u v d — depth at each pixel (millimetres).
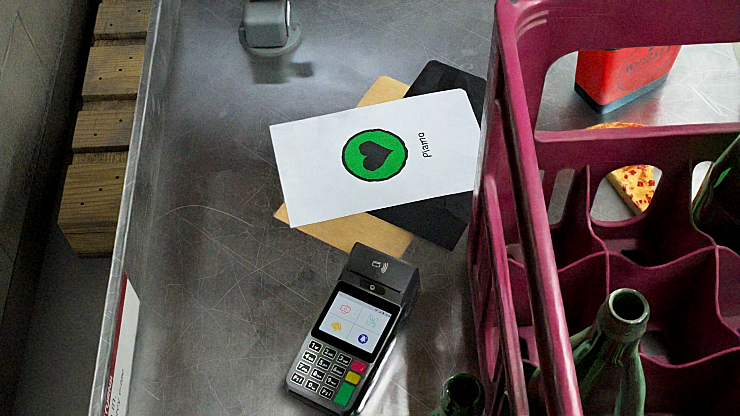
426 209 977
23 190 1800
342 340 863
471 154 1015
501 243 734
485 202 770
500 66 663
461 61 1098
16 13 1808
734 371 741
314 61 1105
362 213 978
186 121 1057
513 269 787
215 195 997
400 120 1045
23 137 1811
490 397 826
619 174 980
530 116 760
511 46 624
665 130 794
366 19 1142
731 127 794
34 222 1852
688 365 744
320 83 1085
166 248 961
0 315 1671
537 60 703
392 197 985
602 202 979
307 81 1087
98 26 2069
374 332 863
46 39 1958
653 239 934
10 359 1708
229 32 1136
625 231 923
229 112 1063
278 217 977
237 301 923
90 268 1878
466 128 1035
